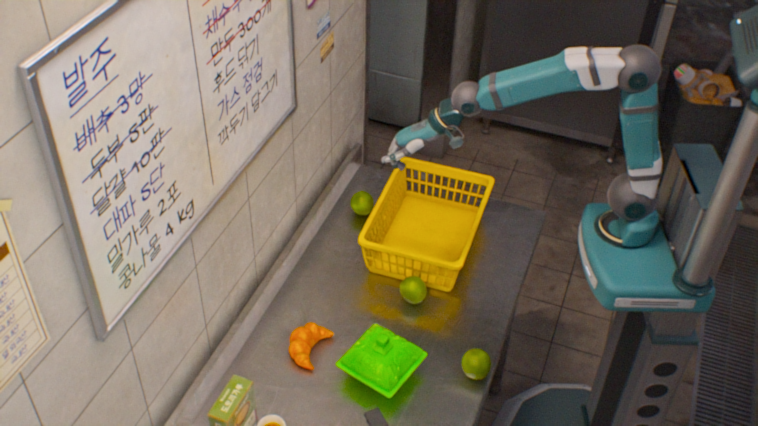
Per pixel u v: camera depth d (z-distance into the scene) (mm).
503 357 2913
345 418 1956
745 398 3070
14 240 1235
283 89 2016
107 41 1312
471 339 2146
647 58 1679
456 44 3758
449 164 4078
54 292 1364
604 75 1707
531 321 3322
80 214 1361
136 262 1569
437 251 2382
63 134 1267
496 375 2987
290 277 2298
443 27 3647
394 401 1995
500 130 4303
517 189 3945
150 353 1735
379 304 2230
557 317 3341
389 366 1955
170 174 1605
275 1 1849
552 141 4241
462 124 4336
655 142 1791
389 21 3879
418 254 2192
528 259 2373
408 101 4122
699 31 5142
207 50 1618
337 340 2133
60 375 1442
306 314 2197
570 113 3985
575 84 1729
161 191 1589
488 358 2023
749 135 1583
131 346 1652
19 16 1129
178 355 1864
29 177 1233
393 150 1924
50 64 1199
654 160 1815
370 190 2589
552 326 3304
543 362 3167
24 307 1296
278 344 2119
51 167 1259
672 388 2202
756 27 1487
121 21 1333
